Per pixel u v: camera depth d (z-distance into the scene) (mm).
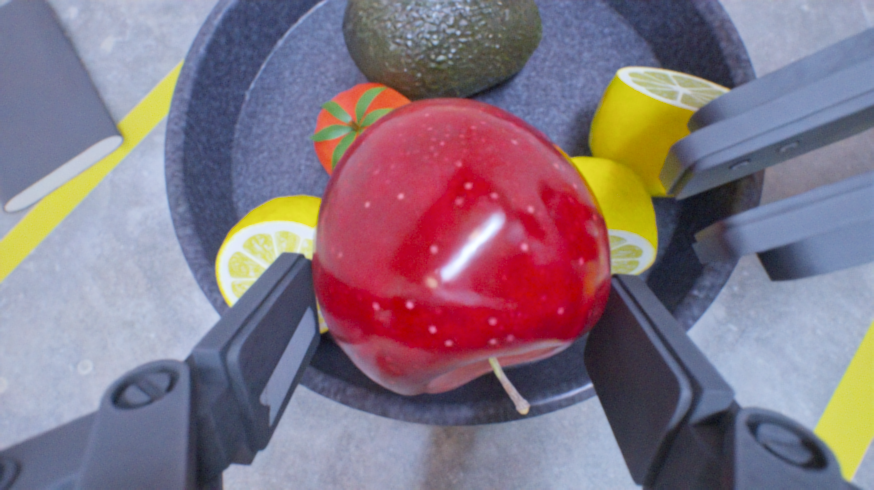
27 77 233
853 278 184
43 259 217
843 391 173
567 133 209
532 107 214
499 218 67
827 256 64
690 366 65
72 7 260
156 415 55
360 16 166
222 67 210
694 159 68
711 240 71
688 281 160
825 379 175
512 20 170
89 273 213
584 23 225
